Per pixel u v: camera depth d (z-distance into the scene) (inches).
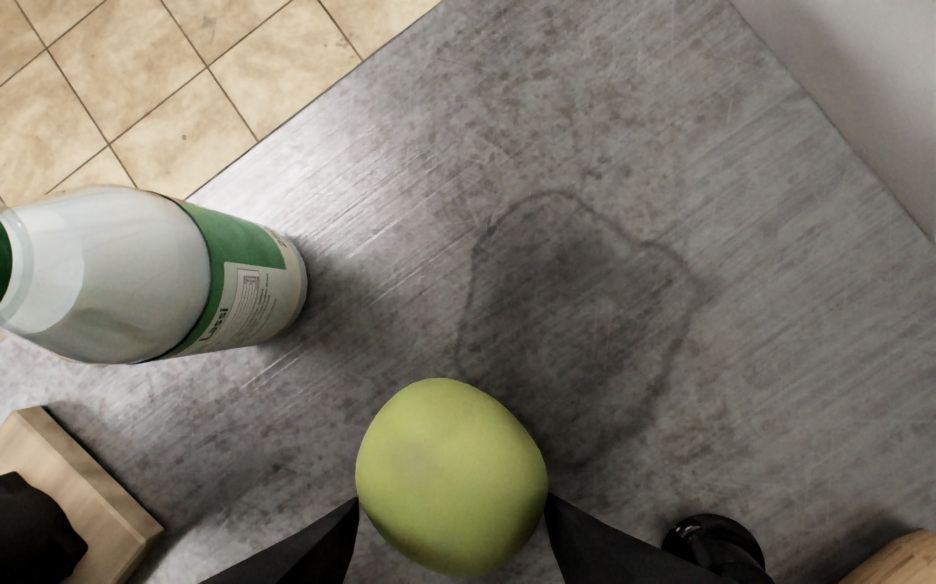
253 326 8.17
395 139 9.77
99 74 49.56
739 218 8.96
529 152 9.46
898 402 8.53
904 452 8.48
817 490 8.61
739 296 8.90
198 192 10.21
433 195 9.63
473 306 9.45
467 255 9.50
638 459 8.98
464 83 9.66
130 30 49.39
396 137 9.77
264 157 10.07
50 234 5.36
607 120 9.31
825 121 8.87
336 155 9.90
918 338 8.54
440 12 9.79
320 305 9.80
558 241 9.32
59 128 49.80
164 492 10.00
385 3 46.44
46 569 8.89
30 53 50.58
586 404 9.12
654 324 9.05
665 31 9.27
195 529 9.88
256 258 7.86
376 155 9.80
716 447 8.83
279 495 9.72
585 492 9.06
